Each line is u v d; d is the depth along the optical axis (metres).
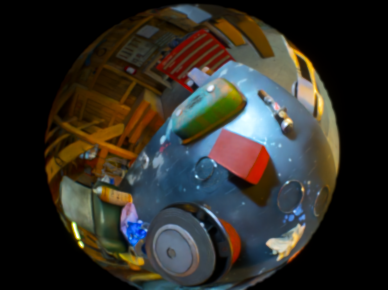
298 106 0.142
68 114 2.011
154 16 0.977
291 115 0.154
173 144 0.368
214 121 0.273
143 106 2.398
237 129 0.233
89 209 0.380
